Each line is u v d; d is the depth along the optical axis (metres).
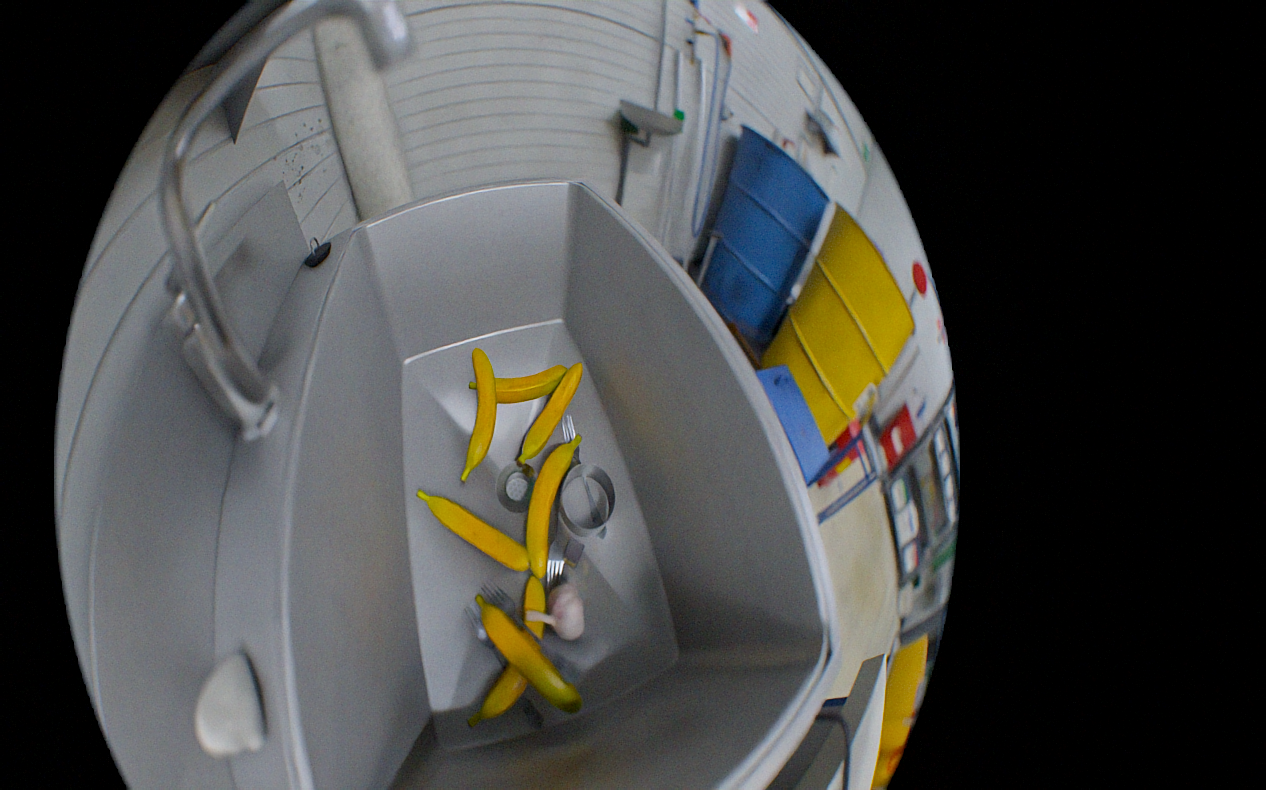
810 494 0.980
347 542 0.214
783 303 0.821
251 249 0.171
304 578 0.143
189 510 0.105
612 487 0.360
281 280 0.240
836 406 0.534
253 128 0.113
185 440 0.105
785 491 0.133
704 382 0.212
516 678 0.285
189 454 0.109
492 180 0.891
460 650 0.330
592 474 0.392
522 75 0.544
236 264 0.150
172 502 0.087
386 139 0.441
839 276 0.327
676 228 1.139
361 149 0.426
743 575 0.186
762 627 0.157
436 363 0.514
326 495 0.192
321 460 0.192
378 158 0.466
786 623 0.128
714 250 1.006
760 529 0.163
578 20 0.335
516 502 0.403
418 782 0.187
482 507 0.403
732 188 0.711
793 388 0.623
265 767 0.077
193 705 0.061
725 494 0.207
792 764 0.081
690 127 0.647
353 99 0.314
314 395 0.190
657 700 0.227
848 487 0.947
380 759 0.157
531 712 0.295
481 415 0.413
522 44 0.436
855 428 0.632
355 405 0.276
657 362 0.281
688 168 0.834
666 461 0.303
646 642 0.318
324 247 0.274
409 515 0.402
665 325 0.249
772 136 0.460
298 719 0.097
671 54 0.363
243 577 0.123
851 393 0.439
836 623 0.083
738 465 0.185
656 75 0.478
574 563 0.364
